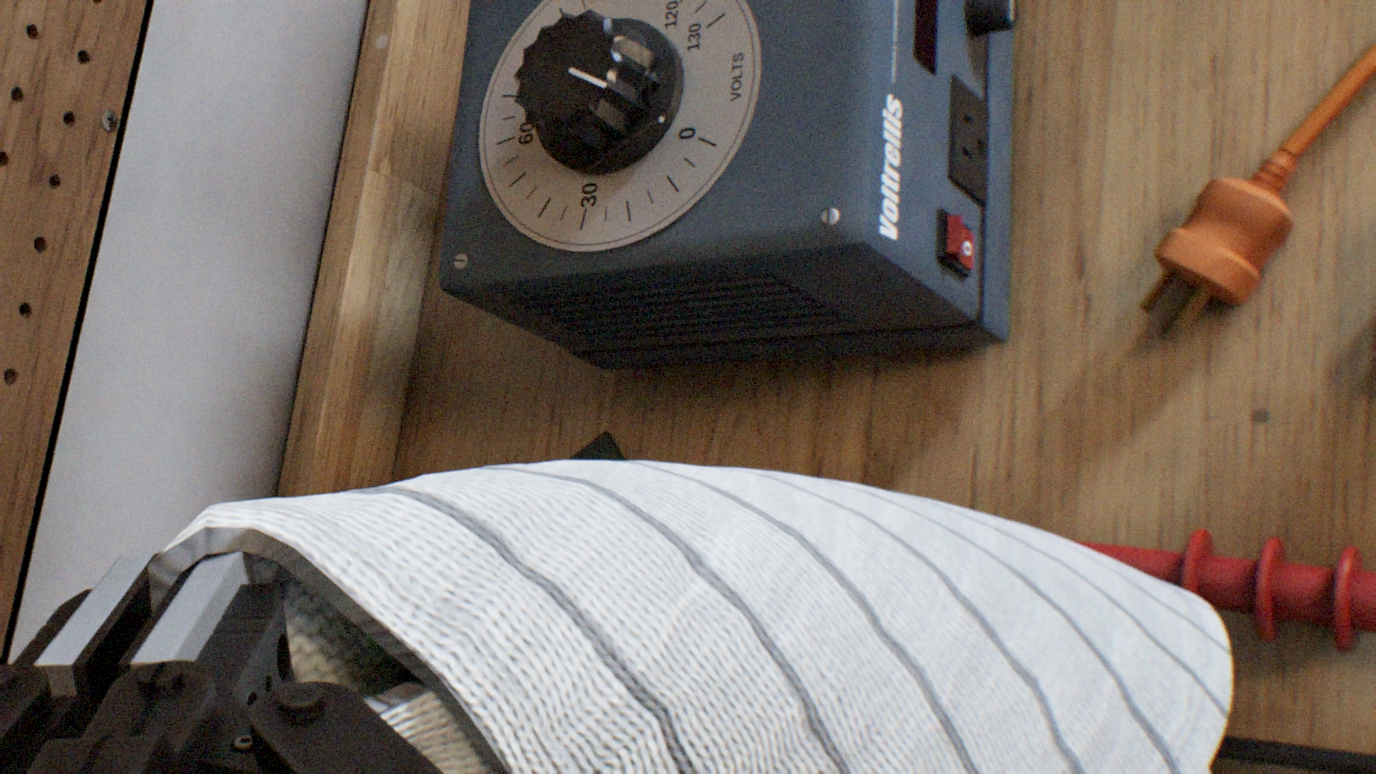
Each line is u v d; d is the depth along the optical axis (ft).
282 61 2.567
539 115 1.958
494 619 0.853
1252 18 1.973
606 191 1.988
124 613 0.730
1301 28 1.934
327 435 2.505
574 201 2.015
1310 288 1.848
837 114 1.822
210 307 2.445
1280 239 1.846
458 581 0.848
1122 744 1.176
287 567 0.790
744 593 0.975
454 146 2.176
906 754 1.033
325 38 2.638
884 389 2.133
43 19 2.127
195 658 0.704
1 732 0.629
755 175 1.866
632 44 1.932
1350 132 1.868
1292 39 1.937
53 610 2.226
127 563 0.780
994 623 1.133
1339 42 1.903
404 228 2.645
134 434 2.335
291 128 2.577
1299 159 1.894
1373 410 1.775
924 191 1.874
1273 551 1.693
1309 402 1.816
